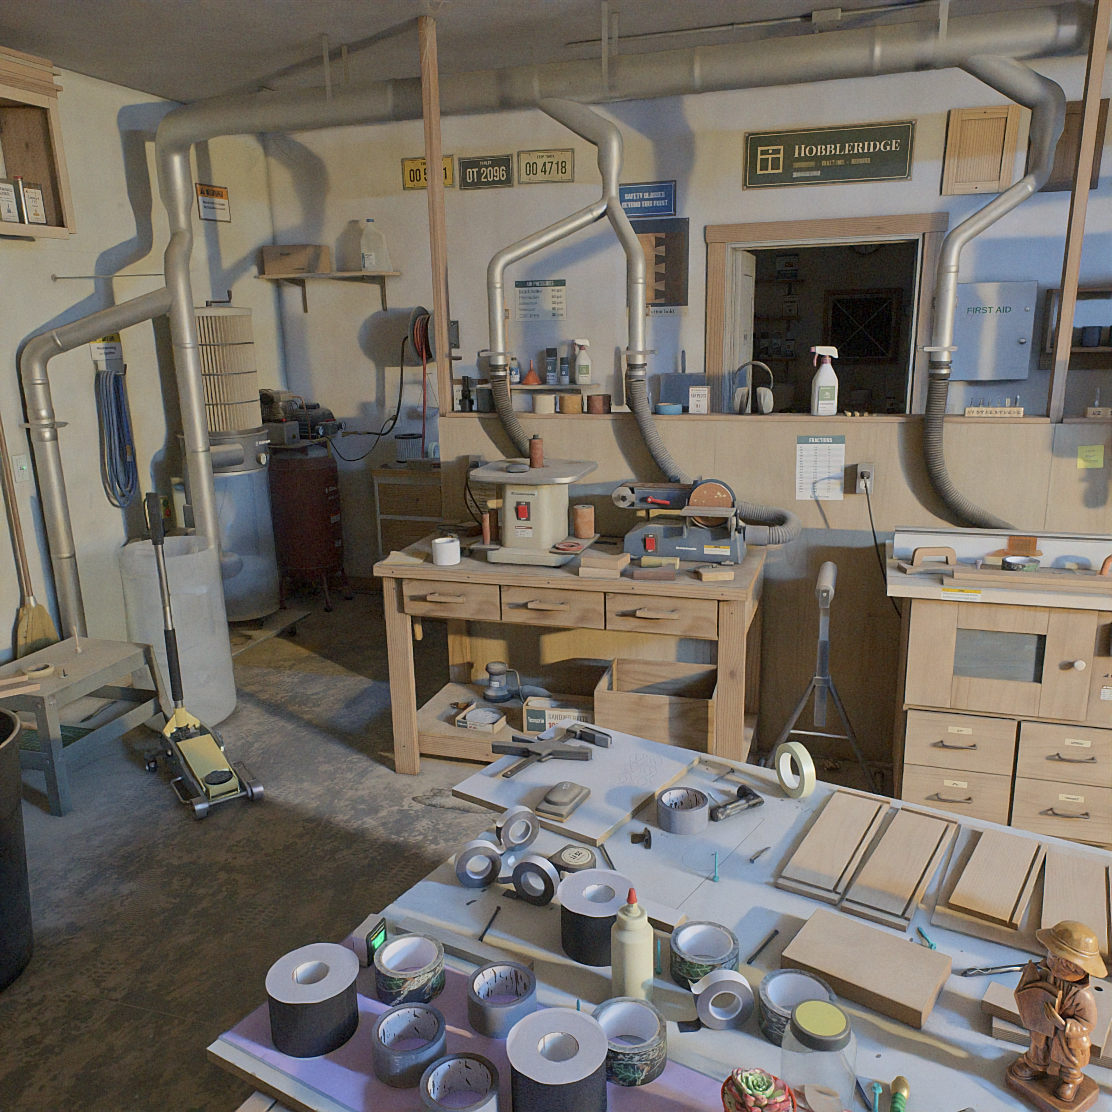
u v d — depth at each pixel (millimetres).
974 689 3056
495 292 3722
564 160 5245
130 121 4748
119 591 4838
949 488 3400
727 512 3311
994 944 1586
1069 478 3347
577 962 1560
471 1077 1305
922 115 4681
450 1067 1299
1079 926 1223
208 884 3104
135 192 4801
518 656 4181
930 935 1610
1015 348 4664
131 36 3866
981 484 3437
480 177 5409
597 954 1543
